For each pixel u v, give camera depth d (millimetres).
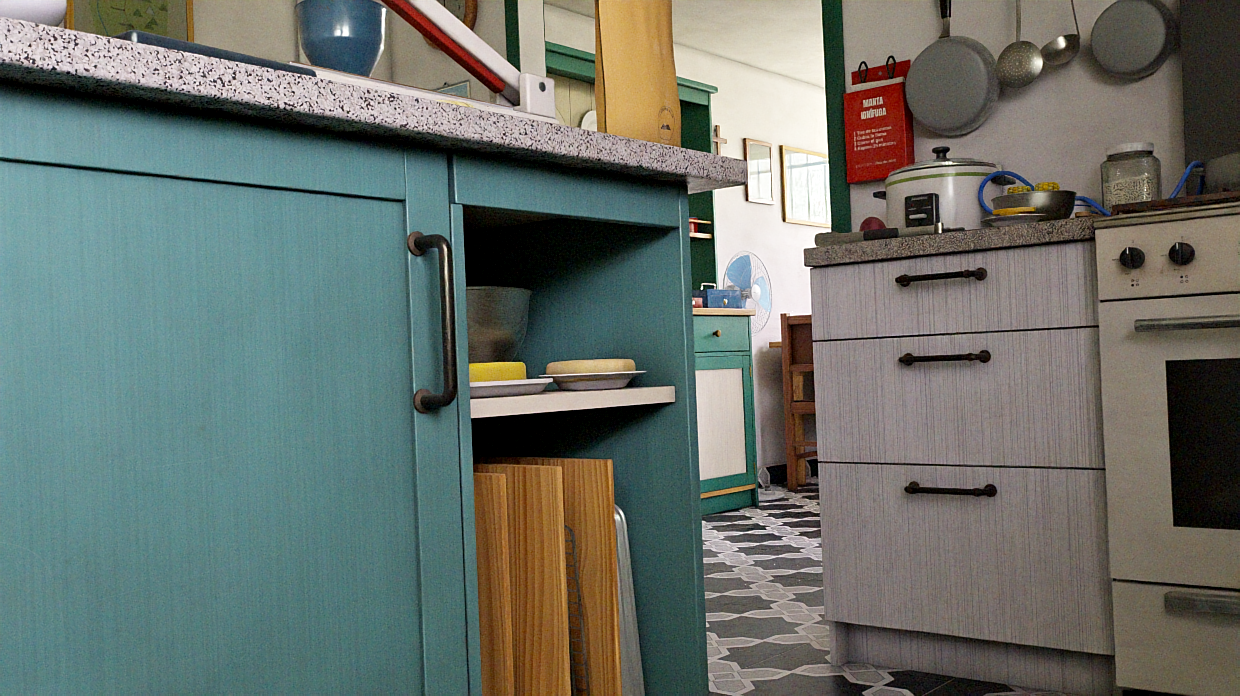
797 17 5351
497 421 1544
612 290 1412
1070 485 2176
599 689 1321
